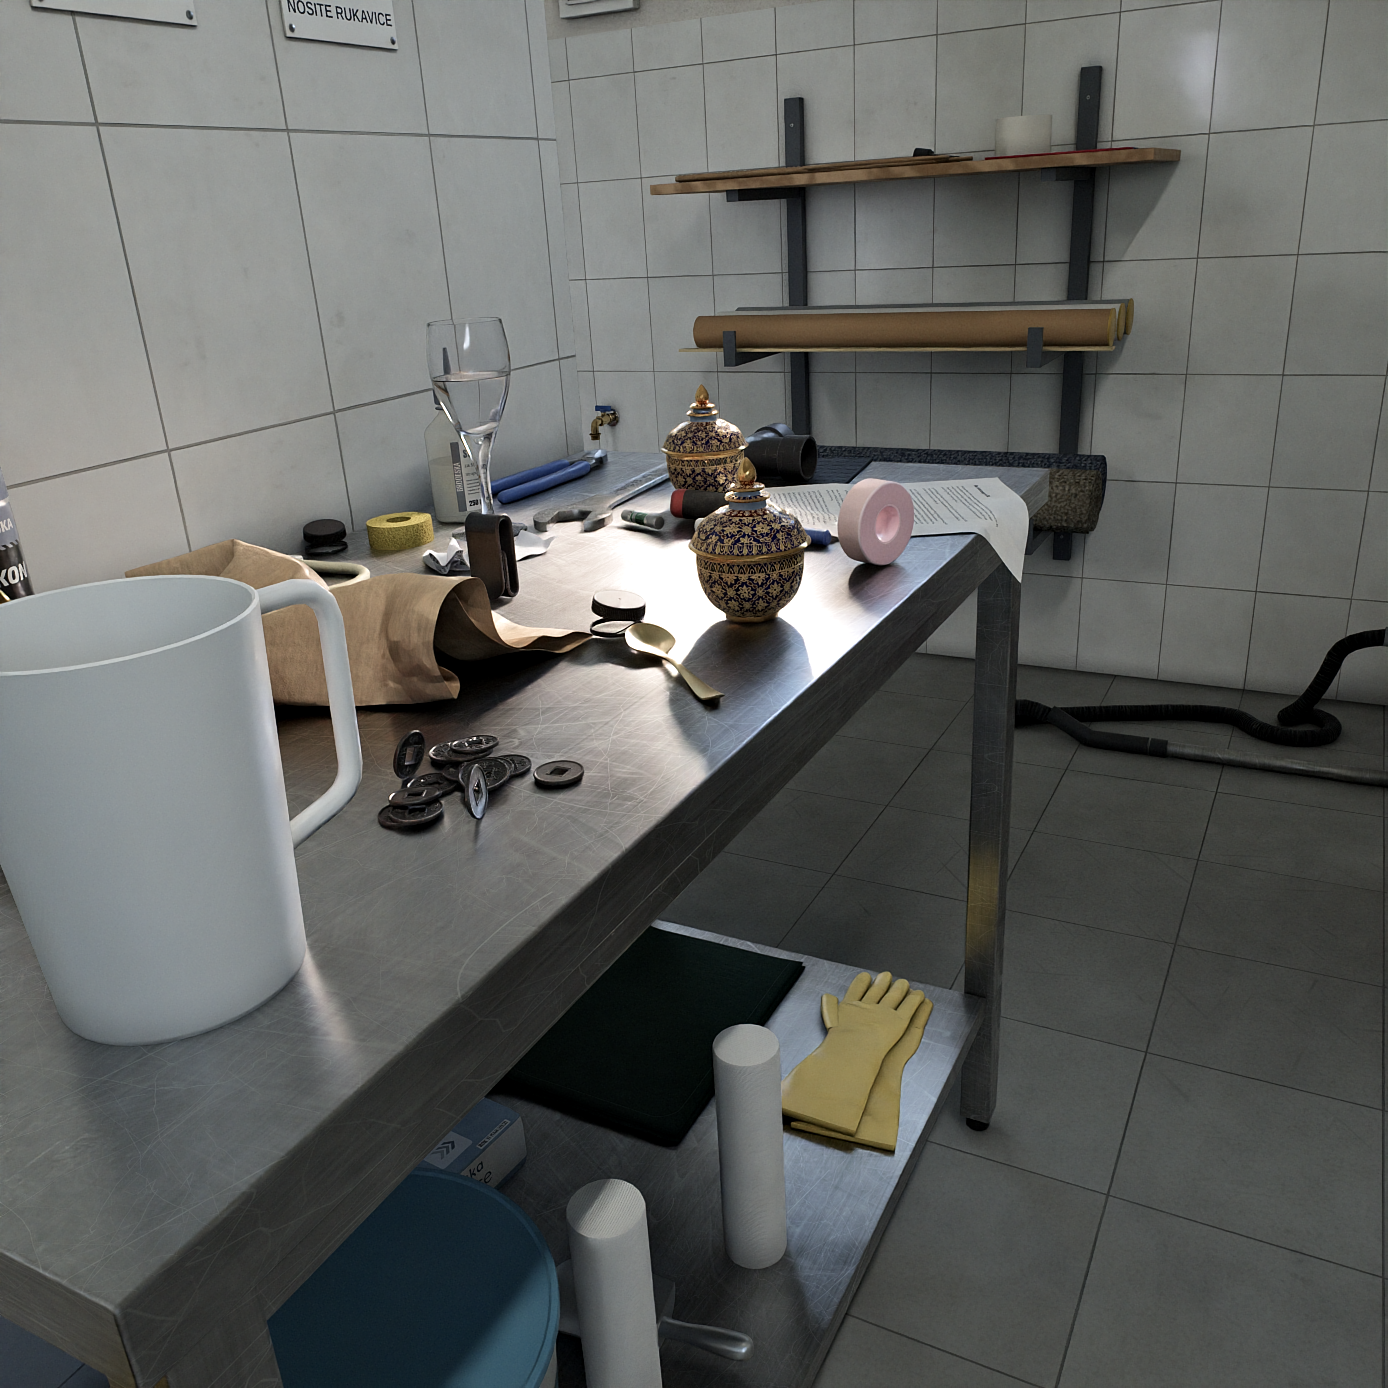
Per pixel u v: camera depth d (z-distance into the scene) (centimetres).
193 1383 40.4
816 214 303.0
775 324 281.5
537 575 104.0
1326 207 253.0
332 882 56.9
